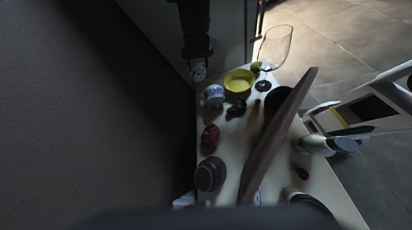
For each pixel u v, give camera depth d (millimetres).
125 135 361
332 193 219
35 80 219
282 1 2042
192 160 750
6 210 165
